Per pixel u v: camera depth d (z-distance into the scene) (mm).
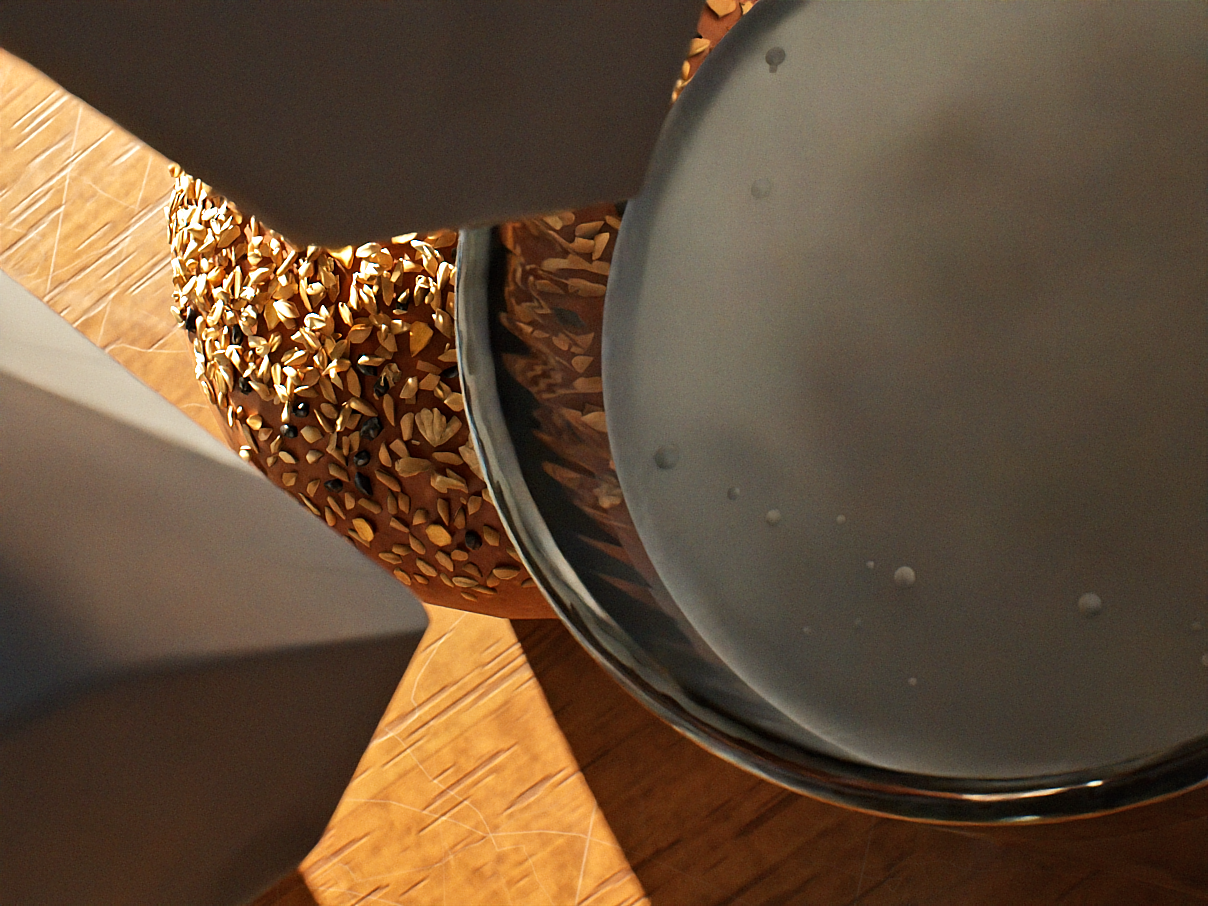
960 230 157
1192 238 150
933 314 156
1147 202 152
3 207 344
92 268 333
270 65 71
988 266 155
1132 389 148
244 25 69
